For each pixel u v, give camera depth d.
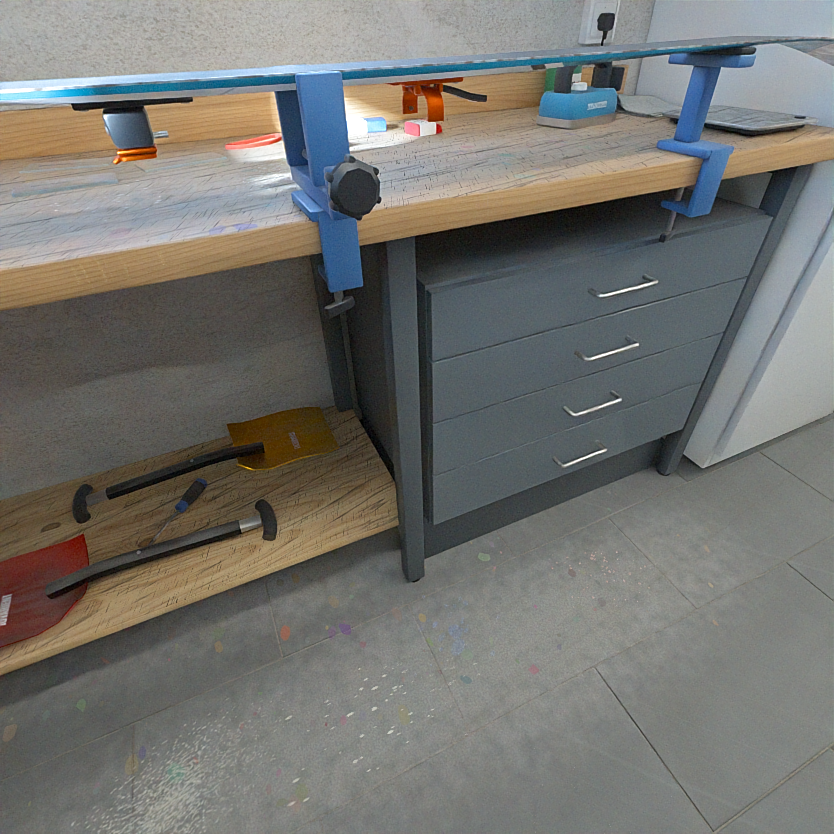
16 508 1.157
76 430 1.200
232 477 1.219
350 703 0.988
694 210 0.769
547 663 1.039
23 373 1.077
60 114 0.843
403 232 0.601
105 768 0.911
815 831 0.817
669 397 1.193
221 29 0.885
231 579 0.994
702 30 1.092
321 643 1.085
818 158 0.841
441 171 0.705
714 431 1.364
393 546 1.279
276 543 1.060
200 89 0.444
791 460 1.486
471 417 0.930
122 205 0.611
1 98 0.394
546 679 1.014
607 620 1.110
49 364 1.088
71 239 0.516
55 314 1.037
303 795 0.872
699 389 1.238
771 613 1.112
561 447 1.121
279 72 0.470
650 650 1.054
